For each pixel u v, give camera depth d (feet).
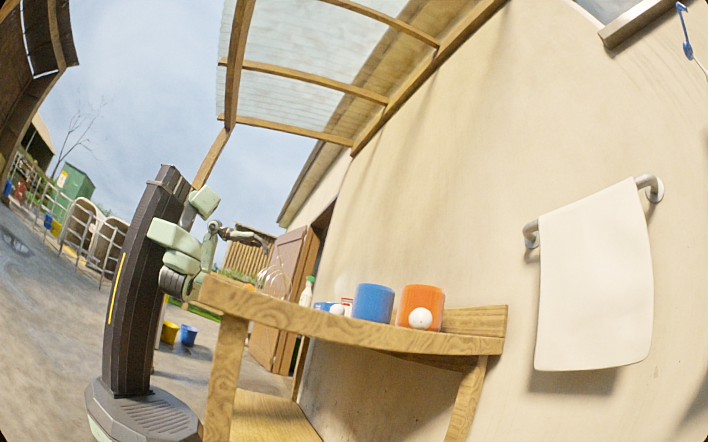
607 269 0.836
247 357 9.938
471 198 2.585
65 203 10.015
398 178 4.506
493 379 1.491
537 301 1.459
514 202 1.997
